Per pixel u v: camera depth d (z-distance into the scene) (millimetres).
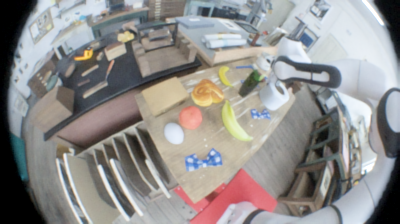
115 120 589
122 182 358
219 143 437
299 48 295
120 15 1163
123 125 690
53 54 570
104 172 353
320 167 931
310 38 2386
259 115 541
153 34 496
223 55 662
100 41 550
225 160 408
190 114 388
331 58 2053
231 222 288
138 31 426
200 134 436
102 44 522
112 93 412
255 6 1846
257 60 809
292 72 279
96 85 401
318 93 2755
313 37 2313
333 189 556
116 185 395
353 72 98
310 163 1195
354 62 92
